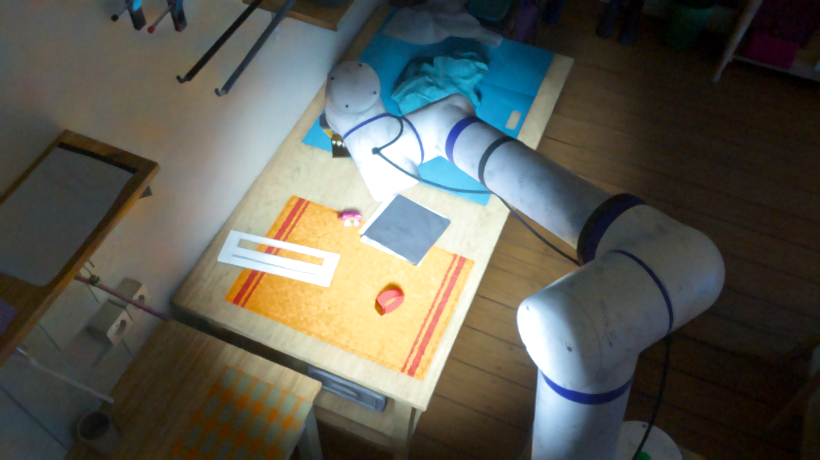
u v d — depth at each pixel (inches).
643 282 35.91
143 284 65.68
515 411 96.45
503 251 111.26
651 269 36.32
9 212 44.79
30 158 46.92
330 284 72.30
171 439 63.11
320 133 83.69
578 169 121.11
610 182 119.61
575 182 44.01
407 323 69.94
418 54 91.83
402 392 66.03
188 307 70.69
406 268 73.57
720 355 101.79
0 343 39.73
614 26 142.65
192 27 58.98
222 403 65.06
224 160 72.11
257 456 62.37
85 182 46.30
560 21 143.22
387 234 75.75
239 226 76.39
